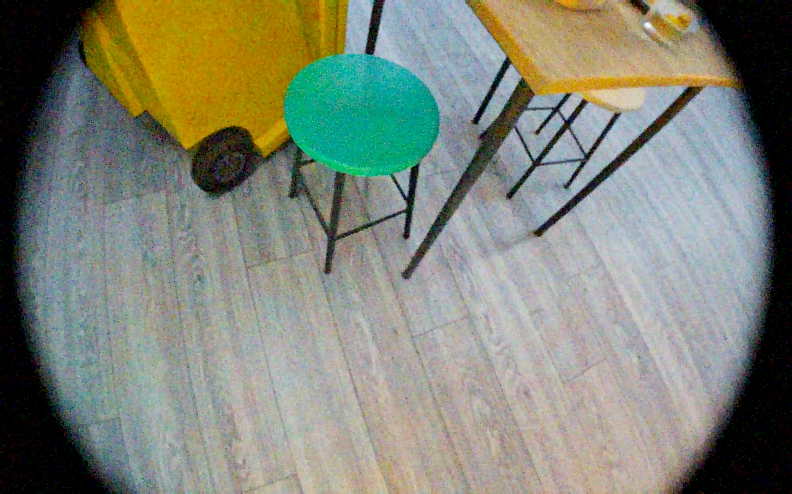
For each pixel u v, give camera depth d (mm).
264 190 1026
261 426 762
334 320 901
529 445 852
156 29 544
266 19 735
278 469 730
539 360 959
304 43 892
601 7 420
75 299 785
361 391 839
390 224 1058
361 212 1057
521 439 855
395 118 641
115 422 693
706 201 1438
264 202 1009
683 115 1725
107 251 855
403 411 837
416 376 879
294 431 772
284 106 608
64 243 836
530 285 1059
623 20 419
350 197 1072
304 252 966
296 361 840
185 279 870
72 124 994
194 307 845
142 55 555
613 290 1112
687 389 1004
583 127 1453
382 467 773
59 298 774
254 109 910
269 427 765
